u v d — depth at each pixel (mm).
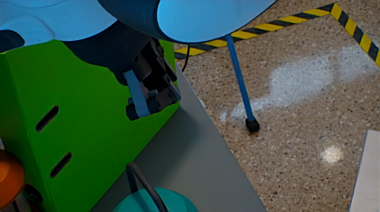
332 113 2199
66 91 825
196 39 345
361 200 977
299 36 2476
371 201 974
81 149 895
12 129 804
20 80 745
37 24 447
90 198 954
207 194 968
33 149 808
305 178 2024
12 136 816
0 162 795
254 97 2276
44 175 842
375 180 1000
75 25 450
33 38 468
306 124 2174
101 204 969
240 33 2509
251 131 2160
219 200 959
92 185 947
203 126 1060
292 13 2573
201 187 977
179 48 2477
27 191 895
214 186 977
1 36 464
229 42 2118
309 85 2296
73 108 849
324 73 2332
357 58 2373
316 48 2424
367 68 2334
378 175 1006
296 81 2314
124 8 329
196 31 335
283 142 2129
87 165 920
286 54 2413
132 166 711
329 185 1998
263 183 2024
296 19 2544
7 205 783
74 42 487
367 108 2202
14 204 793
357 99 2234
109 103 916
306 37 2470
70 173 890
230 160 1008
